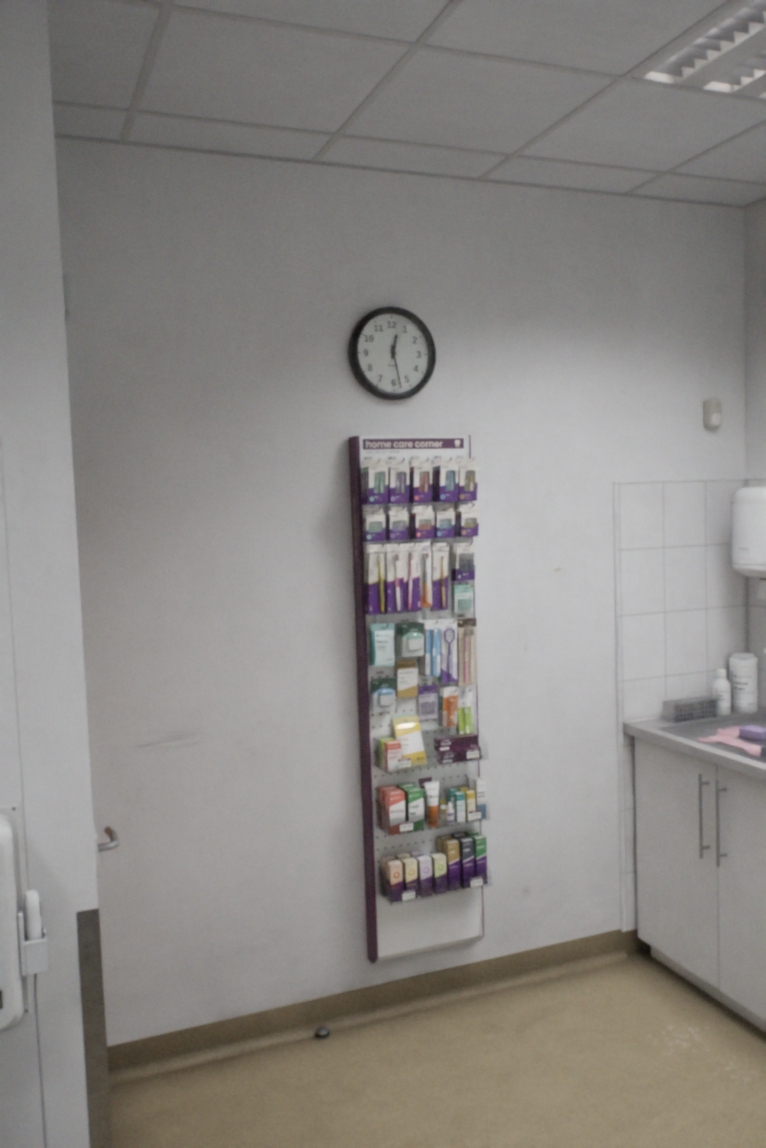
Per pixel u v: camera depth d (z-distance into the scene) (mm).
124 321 2969
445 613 3350
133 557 3017
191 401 3058
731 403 3847
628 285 3639
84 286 2921
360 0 2157
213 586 3115
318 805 3289
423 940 3386
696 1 2211
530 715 3580
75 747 1808
